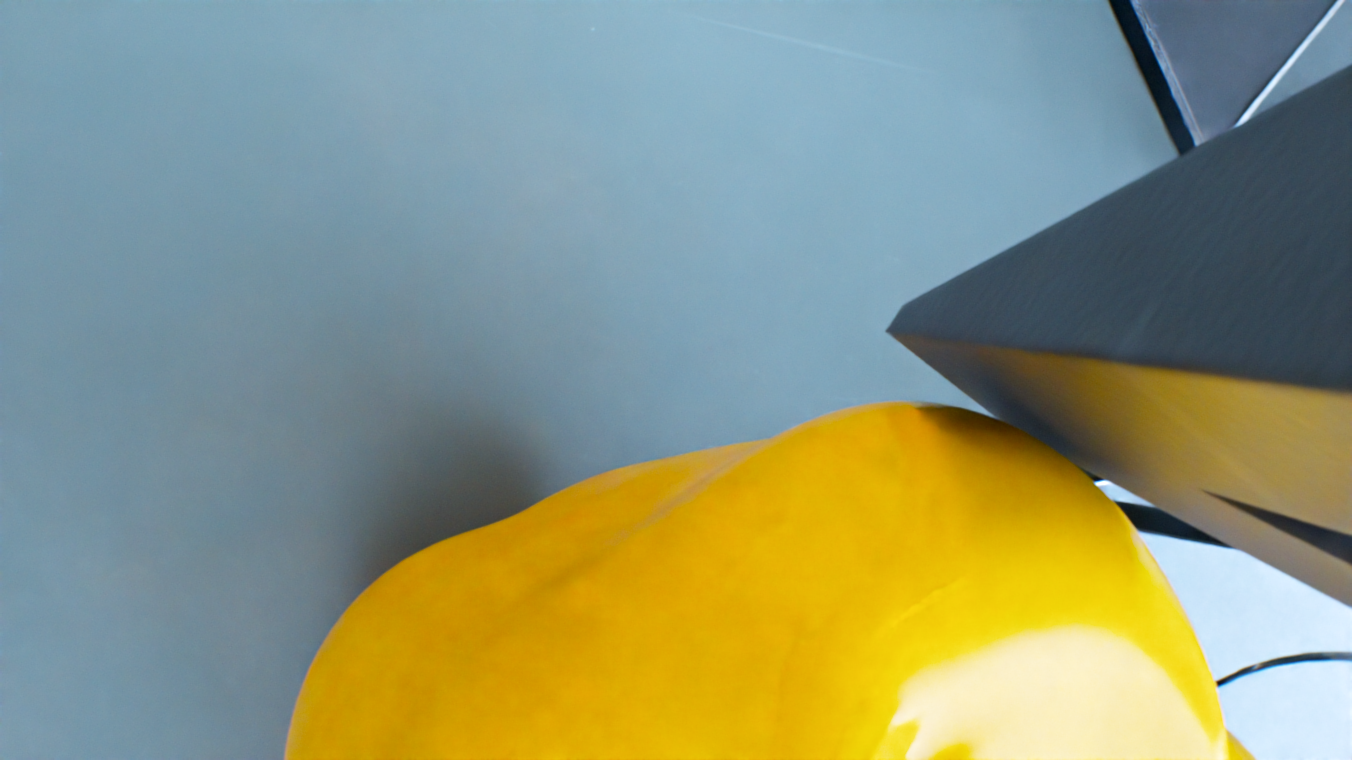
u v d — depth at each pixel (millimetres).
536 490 99
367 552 91
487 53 94
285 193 86
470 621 58
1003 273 52
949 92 121
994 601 52
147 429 82
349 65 88
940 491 53
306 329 88
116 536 82
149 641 83
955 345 53
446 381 94
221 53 84
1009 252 53
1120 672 55
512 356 97
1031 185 128
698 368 106
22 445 78
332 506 89
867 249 116
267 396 86
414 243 92
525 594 57
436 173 92
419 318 92
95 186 80
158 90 81
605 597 50
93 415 80
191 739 85
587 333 100
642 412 104
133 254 81
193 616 85
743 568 50
